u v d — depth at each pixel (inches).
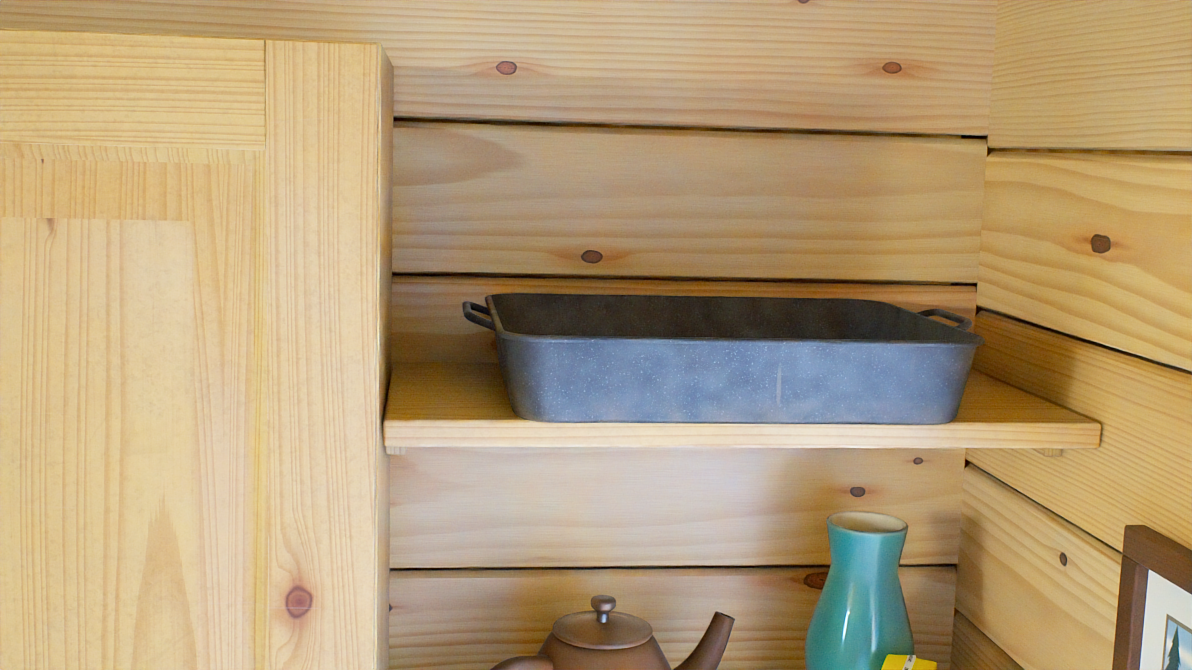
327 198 34.24
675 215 48.14
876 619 45.03
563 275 48.08
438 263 47.43
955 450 50.65
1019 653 45.89
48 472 34.50
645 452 49.30
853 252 49.08
